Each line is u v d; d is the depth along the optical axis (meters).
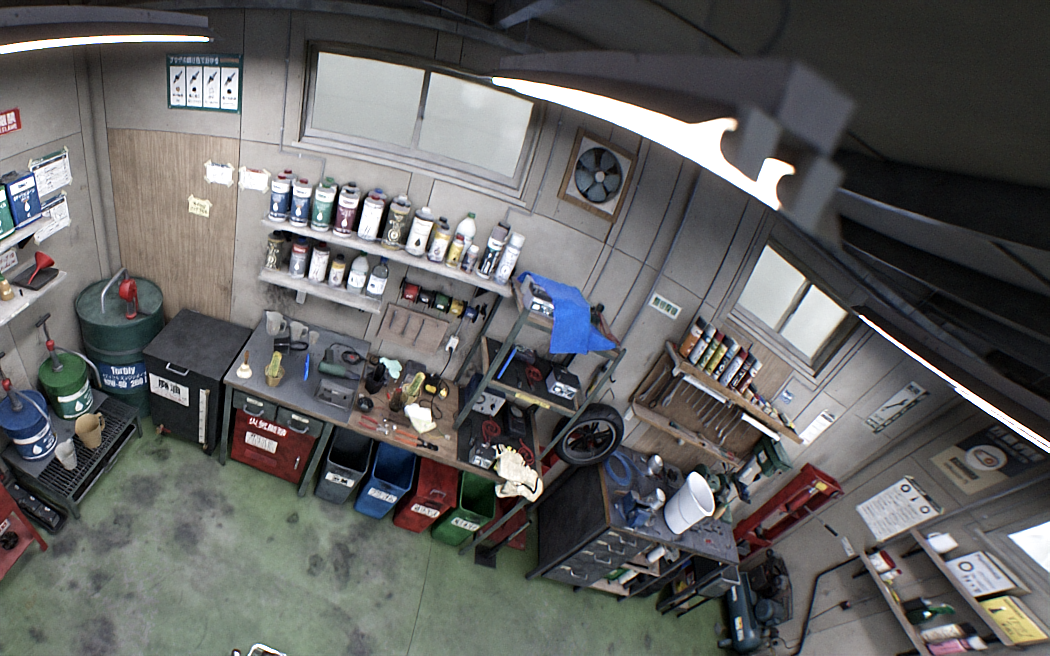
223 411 2.493
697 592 0.958
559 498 1.889
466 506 2.201
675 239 0.906
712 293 0.860
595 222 1.177
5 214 1.714
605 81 0.256
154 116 1.988
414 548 2.133
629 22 0.393
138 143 2.141
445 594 1.881
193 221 2.307
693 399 1.118
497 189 1.403
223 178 2.041
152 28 0.934
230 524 2.346
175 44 1.673
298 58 1.478
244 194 2.045
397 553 2.123
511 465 1.545
